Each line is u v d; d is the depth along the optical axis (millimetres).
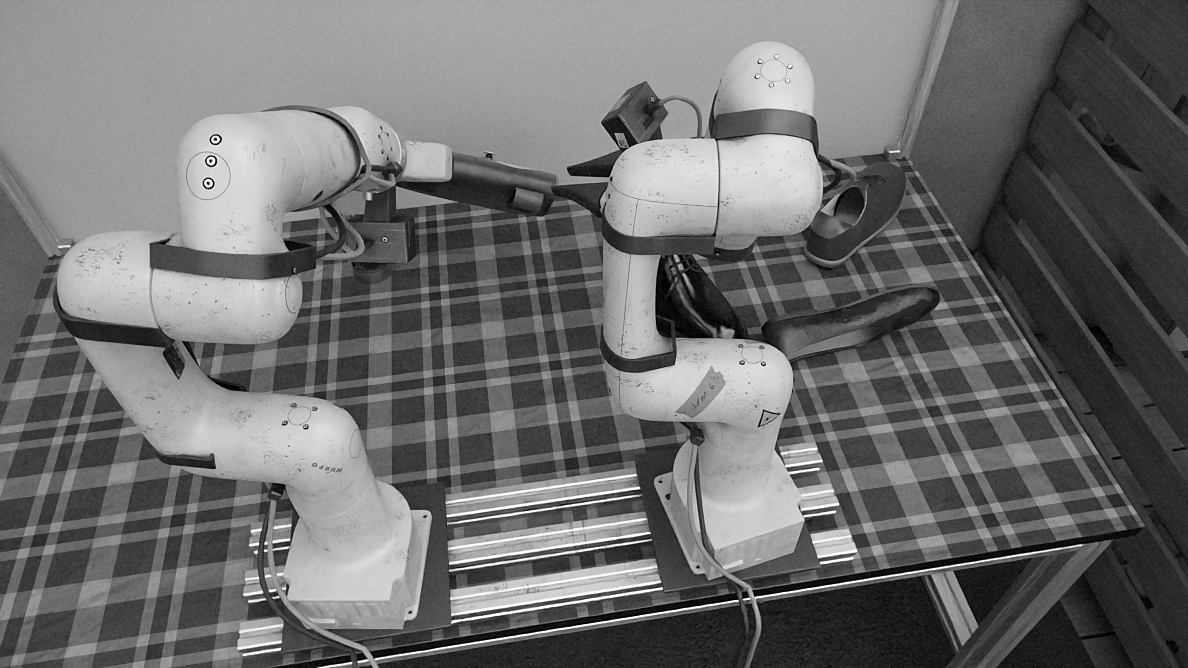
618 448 1107
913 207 1403
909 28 1316
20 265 1529
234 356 1218
